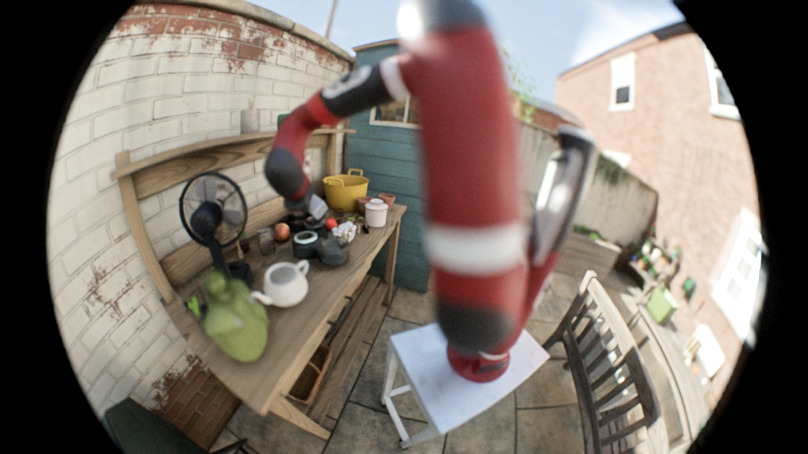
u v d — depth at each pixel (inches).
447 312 8.38
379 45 38.19
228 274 17.48
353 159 56.11
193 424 11.29
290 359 13.74
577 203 9.95
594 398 16.51
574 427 23.83
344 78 11.87
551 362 45.55
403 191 56.93
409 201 57.84
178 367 13.56
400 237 63.84
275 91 25.92
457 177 6.14
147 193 9.55
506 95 5.18
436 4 4.19
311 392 25.86
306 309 19.11
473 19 4.16
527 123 89.08
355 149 54.62
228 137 15.30
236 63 15.73
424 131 6.52
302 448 22.29
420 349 20.56
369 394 37.90
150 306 11.06
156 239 12.64
